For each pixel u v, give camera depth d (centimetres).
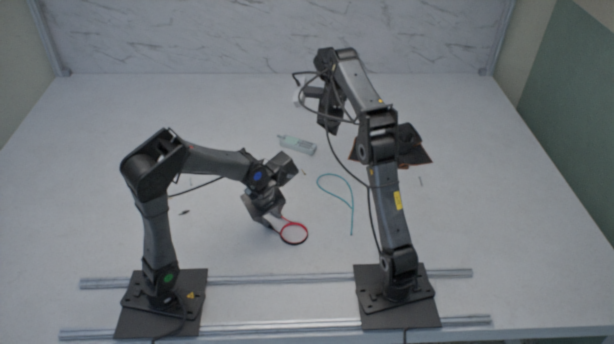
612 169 157.5
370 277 117.1
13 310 110.0
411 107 183.4
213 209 137.4
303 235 130.7
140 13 180.5
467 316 110.2
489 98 190.4
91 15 179.9
